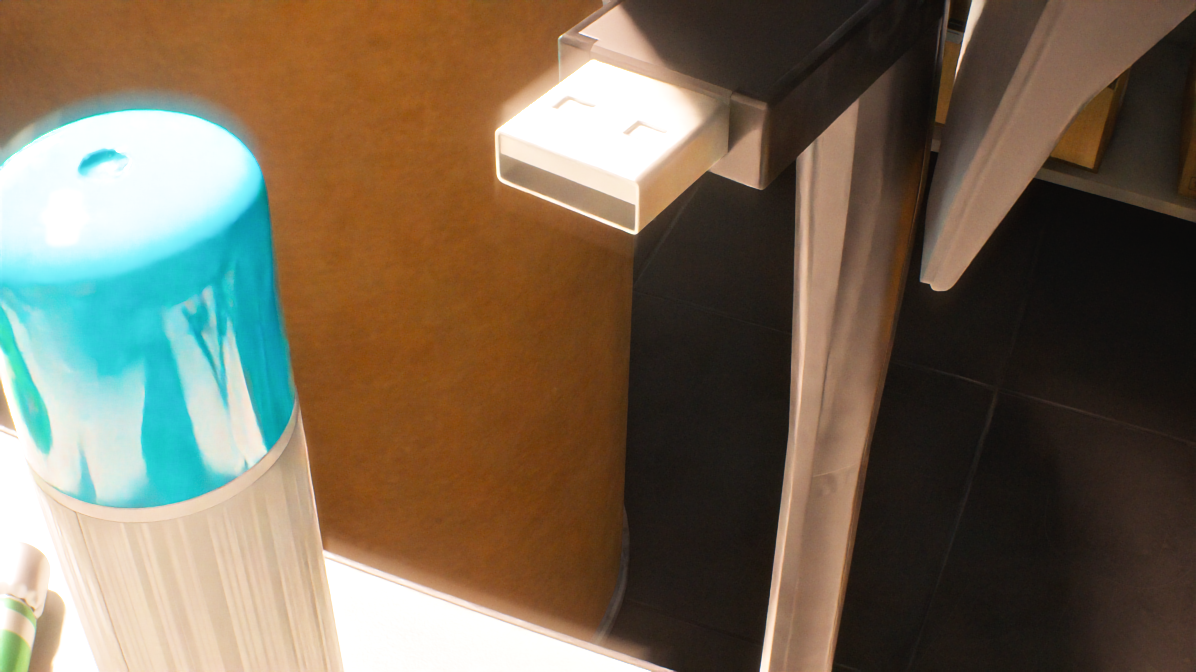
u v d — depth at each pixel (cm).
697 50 11.2
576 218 106.0
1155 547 151.2
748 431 164.3
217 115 86.1
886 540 152.3
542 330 108.6
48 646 28.1
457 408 106.7
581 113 10.7
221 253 16.6
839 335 16.1
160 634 19.5
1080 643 141.6
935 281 14.1
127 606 19.2
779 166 11.1
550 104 10.8
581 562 130.5
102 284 15.9
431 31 87.3
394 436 105.4
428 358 102.4
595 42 11.3
